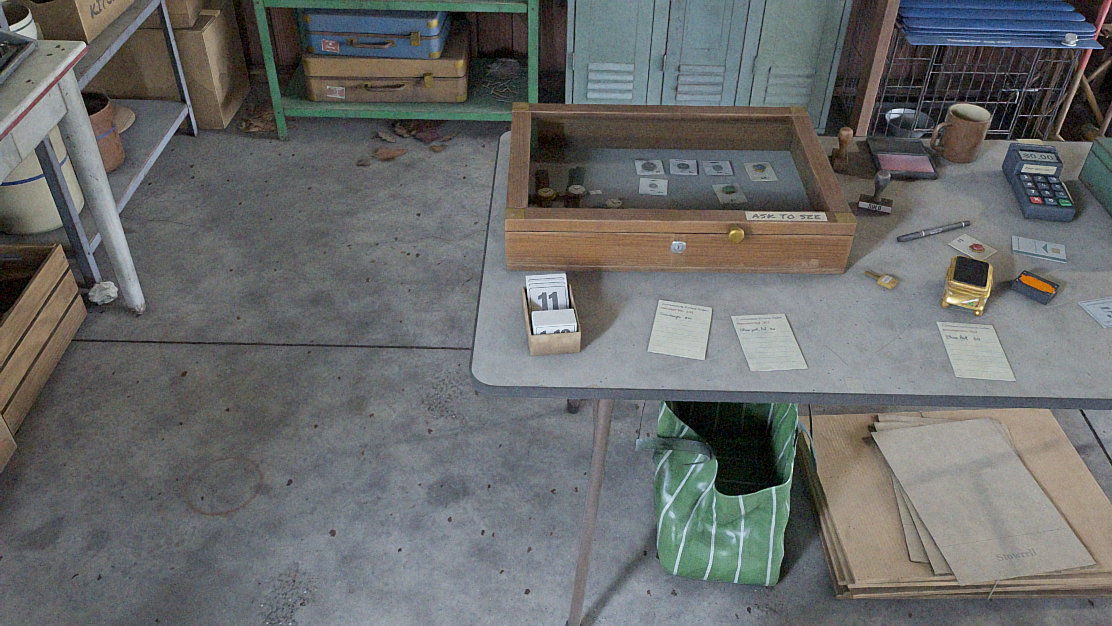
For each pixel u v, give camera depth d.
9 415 2.201
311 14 3.143
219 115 3.376
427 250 2.852
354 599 1.909
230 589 1.922
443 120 3.487
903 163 1.814
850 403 1.345
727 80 3.179
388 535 2.034
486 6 3.030
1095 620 1.904
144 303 2.606
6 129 1.867
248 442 2.235
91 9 2.724
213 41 3.274
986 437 2.173
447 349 2.506
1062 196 1.694
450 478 2.161
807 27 3.058
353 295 2.676
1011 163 1.776
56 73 2.048
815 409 2.356
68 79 2.162
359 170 3.206
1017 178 1.748
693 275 1.546
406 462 2.196
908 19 2.964
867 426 2.211
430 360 2.470
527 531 2.049
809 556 2.012
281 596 1.912
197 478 2.146
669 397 1.341
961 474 2.085
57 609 1.879
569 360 1.379
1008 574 1.883
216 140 3.346
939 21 2.953
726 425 2.230
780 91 3.195
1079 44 2.919
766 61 3.134
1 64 1.998
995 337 1.436
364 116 3.285
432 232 2.927
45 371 2.358
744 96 3.218
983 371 1.375
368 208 3.025
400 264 2.795
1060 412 2.365
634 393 1.337
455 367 2.451
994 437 2.174
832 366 1.380
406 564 1.977
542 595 1.925
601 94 3.212
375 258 2.816
